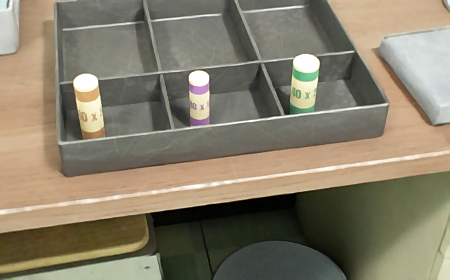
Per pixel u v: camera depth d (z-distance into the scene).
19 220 0.663
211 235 1.613
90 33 0.874
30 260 0.924
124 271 0.965
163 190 0.677
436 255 0.924
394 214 1.047
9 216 0.657
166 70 0.752
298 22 0.897
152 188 0.678
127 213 0.686
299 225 1.638
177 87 0.766
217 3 0.898
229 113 0.758
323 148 0.723
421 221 0.953
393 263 1.076
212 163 0.705
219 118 0.751
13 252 0.933
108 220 0.978
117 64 0.824
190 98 0.712
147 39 0.865
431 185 0.908
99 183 0.682
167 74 0.752
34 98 0.781
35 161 0.704
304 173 0.698
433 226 0.917
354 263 1.267
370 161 0.709
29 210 0.658
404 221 1.012
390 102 0.782
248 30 0.816
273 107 0.729
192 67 0.821
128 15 0.884
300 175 0.698
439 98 0.739
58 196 0.668
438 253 0.917
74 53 0.841
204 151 0.699
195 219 1.639
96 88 0.676
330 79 0.801
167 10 0.890
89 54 0.840
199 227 1.631
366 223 1.177
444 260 0.905
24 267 0.927
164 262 1.552
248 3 0.907
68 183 0.681
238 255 1.287
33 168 0.697
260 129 0.695
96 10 0.870
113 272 0.961
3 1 0.913
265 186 0.699
